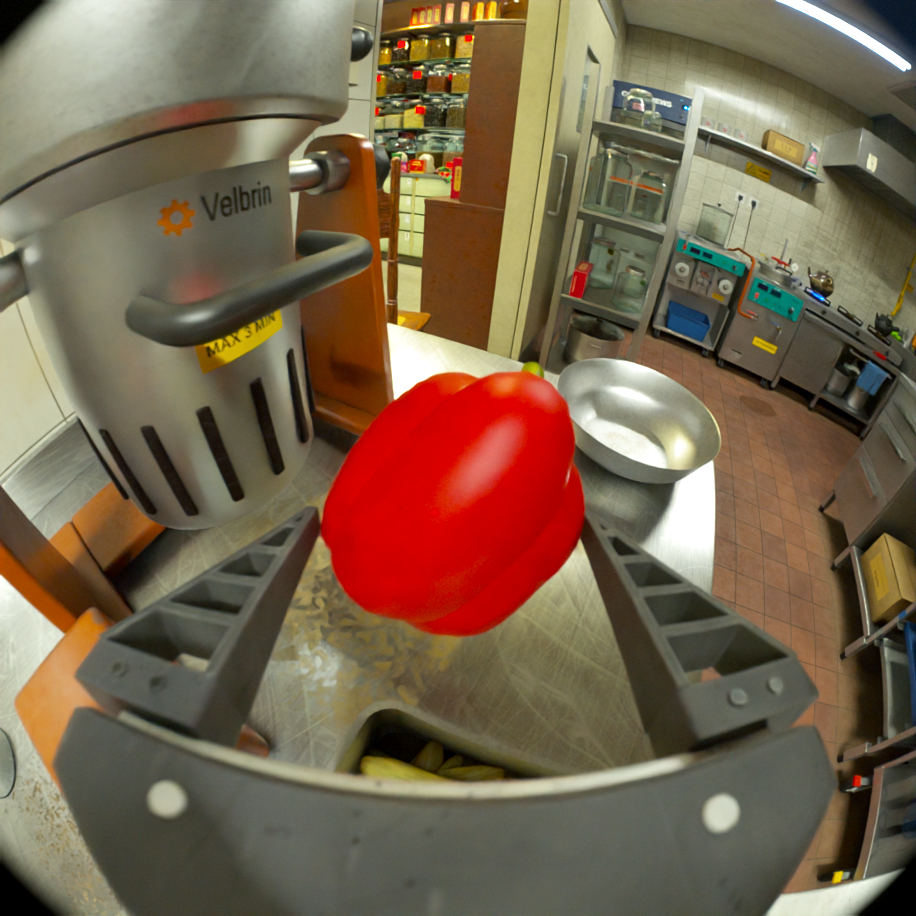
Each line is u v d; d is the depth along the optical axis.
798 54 0.909
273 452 0.206
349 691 0.224
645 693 0.070
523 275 1.627
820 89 1.154
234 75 0.069
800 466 1.793
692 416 0.417
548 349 1.849
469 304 2.016
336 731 0.203
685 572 0.307
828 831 0.435
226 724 0.057
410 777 0.170
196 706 0.051
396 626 0.262
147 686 0.050
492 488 0.093
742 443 1.890
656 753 0.059
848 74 0.726
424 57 2.289
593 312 1.635
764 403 2.276
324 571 0.290
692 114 0.916
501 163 1.477
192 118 0.071
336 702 0.217
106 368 0.121
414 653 0.249
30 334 0.228
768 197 2.038
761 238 2.276
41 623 0.195
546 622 0.273
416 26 2.019
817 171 1.643
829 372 2.069
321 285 0.132
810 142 1.526
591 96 1.048
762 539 1.390
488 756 0.177
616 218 1.336
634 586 0.089
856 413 2.090
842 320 1.874
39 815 0.077
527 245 1.531
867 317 2.022
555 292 1.660
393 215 0.920
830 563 1.280
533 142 1.234
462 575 0.100
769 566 1.284
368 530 0.101
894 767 0.404
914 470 0.827
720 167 2.113
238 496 0.199
